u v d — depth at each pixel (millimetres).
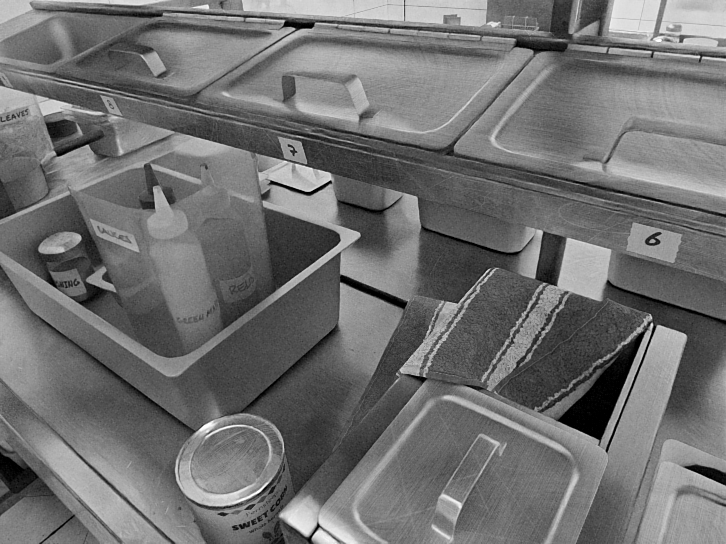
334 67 477
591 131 335
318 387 687
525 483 389
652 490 434
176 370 516
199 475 471
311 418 645
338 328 783
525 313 563
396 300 822
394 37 487
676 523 414
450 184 339
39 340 793
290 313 664
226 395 615
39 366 745
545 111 361
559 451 408
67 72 591
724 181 281
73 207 886
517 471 397
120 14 751
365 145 362
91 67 603
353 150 372
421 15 2708
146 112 514
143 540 436
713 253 262
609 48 398
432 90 412
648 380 465
